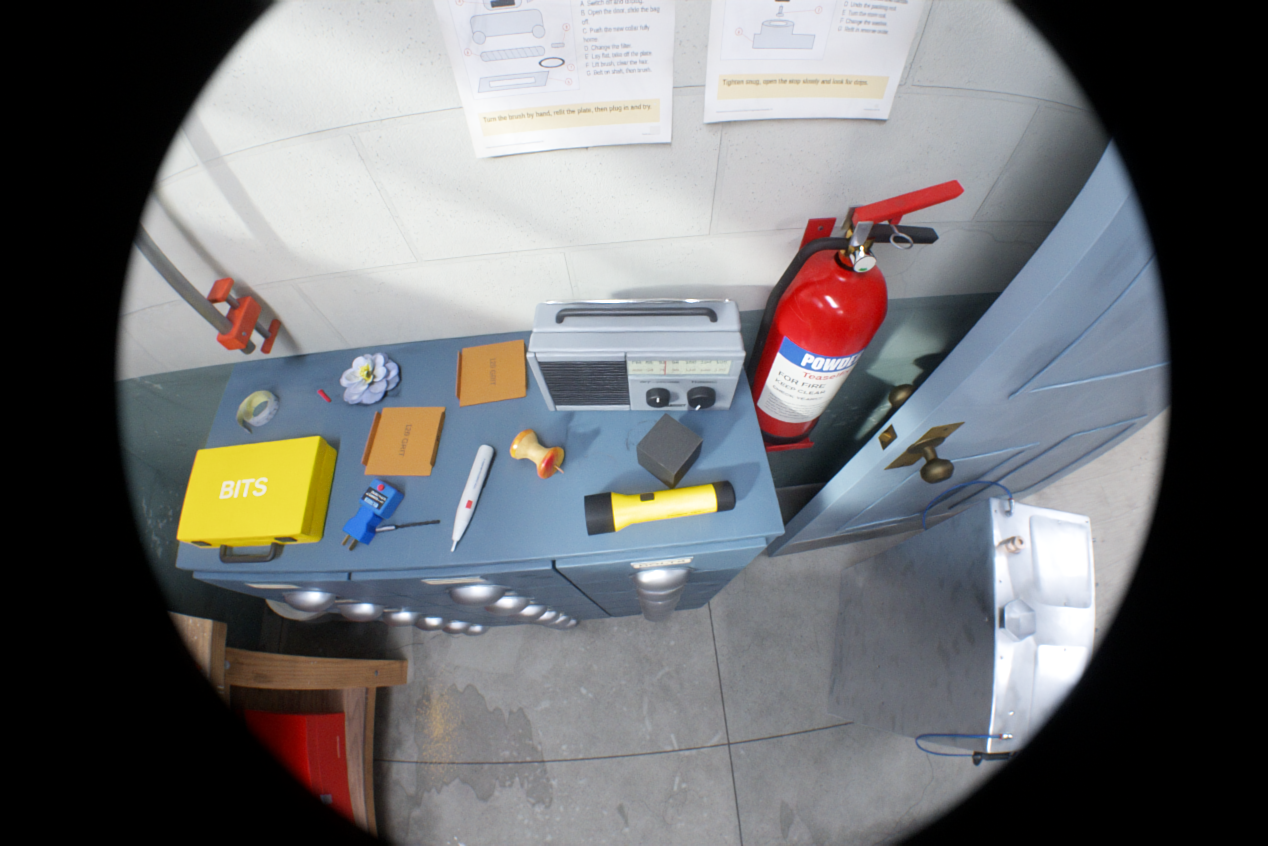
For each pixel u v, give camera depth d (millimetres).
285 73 382
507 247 612
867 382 1044
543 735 1290
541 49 407
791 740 1266
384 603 794
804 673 1363
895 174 563
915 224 640
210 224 508
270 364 745
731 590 1504
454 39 388
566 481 628
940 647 839
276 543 566
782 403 739
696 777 1224
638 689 1356
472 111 448
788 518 1624
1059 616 690
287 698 1117
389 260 607
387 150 474
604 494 576
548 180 533
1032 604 706
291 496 569
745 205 591
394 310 691
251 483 578
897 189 584
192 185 456
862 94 465
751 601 1484
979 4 377
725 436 657
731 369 579
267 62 367
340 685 1041
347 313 684
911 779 1176
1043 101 469
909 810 1123
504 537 590
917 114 491
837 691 1275
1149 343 545
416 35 380
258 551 577
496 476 634
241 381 728
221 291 551
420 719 1307
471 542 587
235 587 626
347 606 791
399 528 597
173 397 817
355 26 362
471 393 702
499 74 422
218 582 592
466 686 1362
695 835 1139
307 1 330
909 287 763
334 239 564
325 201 515
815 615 1453
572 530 593
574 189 547
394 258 605
